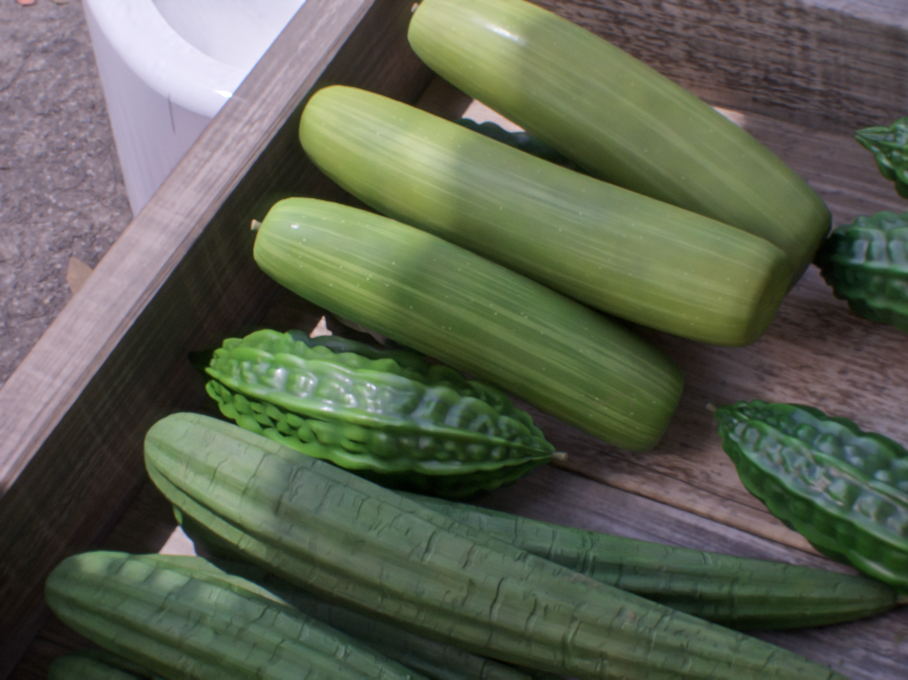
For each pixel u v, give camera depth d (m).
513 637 0.823
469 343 0.901
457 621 0.828
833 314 0.970
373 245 0.896
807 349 0.960
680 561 0.866
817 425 0.879
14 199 1.944
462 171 0.925
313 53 0.979
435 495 0.912
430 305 0.896
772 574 0.860
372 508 0.841
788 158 1.032
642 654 0.811
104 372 0.897
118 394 0.919
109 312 0.901
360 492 0.846
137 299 0.905
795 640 0.871
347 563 0.834
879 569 0.851
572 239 0.904
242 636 0.827
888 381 0.942
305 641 0.827
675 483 0.928
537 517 0.929
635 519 0.920
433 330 0.900
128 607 0.843
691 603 0.860
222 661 0.826
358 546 0.836
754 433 0.888
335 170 0.957
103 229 1.926
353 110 0.953
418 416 0.901
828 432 0.875
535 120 0.961
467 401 0.901
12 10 2.067
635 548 0.870
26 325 1.870
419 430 0.898
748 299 0.882
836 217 1.004
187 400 0.992
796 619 0.861
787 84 1.026
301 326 1.019
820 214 0.935
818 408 0.939
